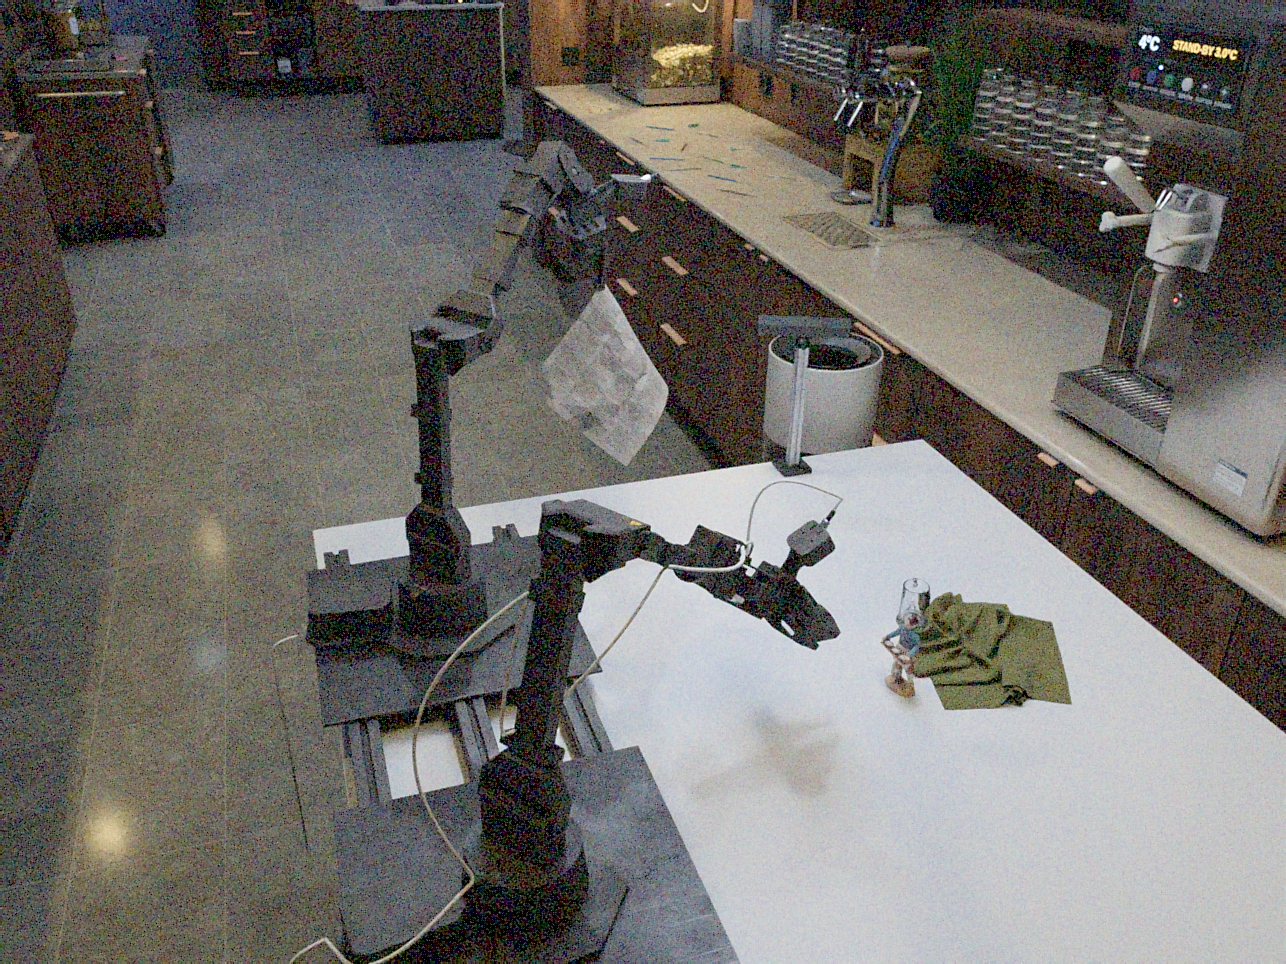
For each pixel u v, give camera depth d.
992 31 3.239
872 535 1.959
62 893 2.270
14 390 3.571
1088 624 1.731
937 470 2.176
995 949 1.206
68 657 2.945
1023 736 1.504
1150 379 2.101
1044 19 2.661
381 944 1.086
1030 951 1.204
